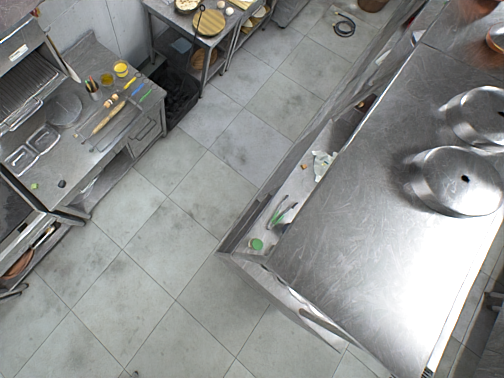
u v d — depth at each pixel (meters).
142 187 2.595
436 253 0.951
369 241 0.963
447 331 0.883
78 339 2.189
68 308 2.261
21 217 1.669
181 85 2.818
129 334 2.199
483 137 1.035
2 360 2.149
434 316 0.890
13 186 1.658
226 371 2.118
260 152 2.708
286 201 1.708
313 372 2.118
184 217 2.502
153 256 2.392
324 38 3.168
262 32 3.199
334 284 0.918
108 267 2.363
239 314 2.243
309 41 3.154
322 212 0.997
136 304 2.269
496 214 1.001
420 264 0.940
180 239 2.439
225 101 2.898
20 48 1.161
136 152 2.388
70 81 2.002
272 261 0.942
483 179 0.973
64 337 2.194
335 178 1.038
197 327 2.213
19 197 1.710
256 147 2.725
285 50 3.114
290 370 2.121
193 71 2.671
